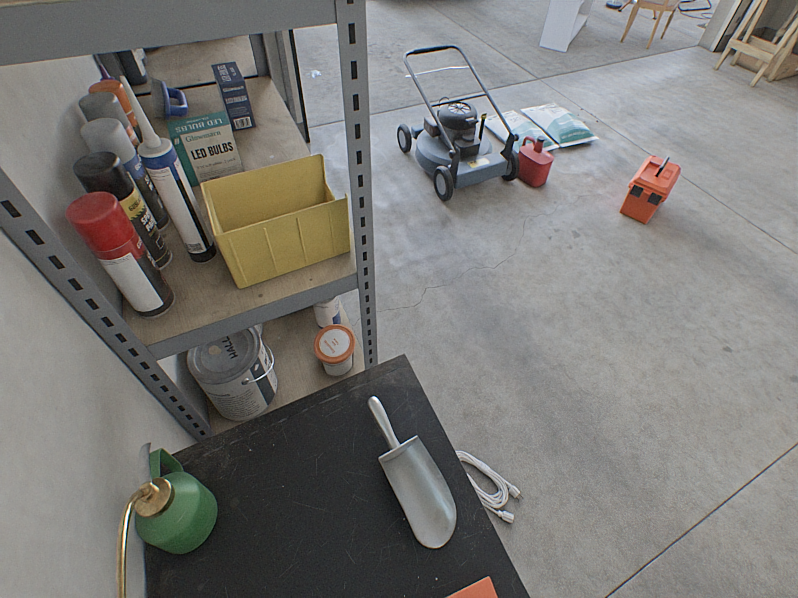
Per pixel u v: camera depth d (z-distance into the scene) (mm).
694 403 1673
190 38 396
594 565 1296
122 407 582
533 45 4234
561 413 1623
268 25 419
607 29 4649
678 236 2350
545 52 4120
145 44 383
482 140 2634
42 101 638
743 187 2698
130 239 571
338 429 622
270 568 506
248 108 1025
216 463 583
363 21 457
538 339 1849
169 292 671
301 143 1023
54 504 382
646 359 1802
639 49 4276
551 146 2867
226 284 716
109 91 788
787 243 2347
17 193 414
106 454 500
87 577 396
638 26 4760
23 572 323
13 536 325
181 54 1349
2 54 344
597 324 1917
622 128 3156
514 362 1766
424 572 509
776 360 1824
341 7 438
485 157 2488
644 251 2257
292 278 731
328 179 2579
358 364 1120
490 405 1633
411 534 535
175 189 631
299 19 429
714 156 2939
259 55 1223
